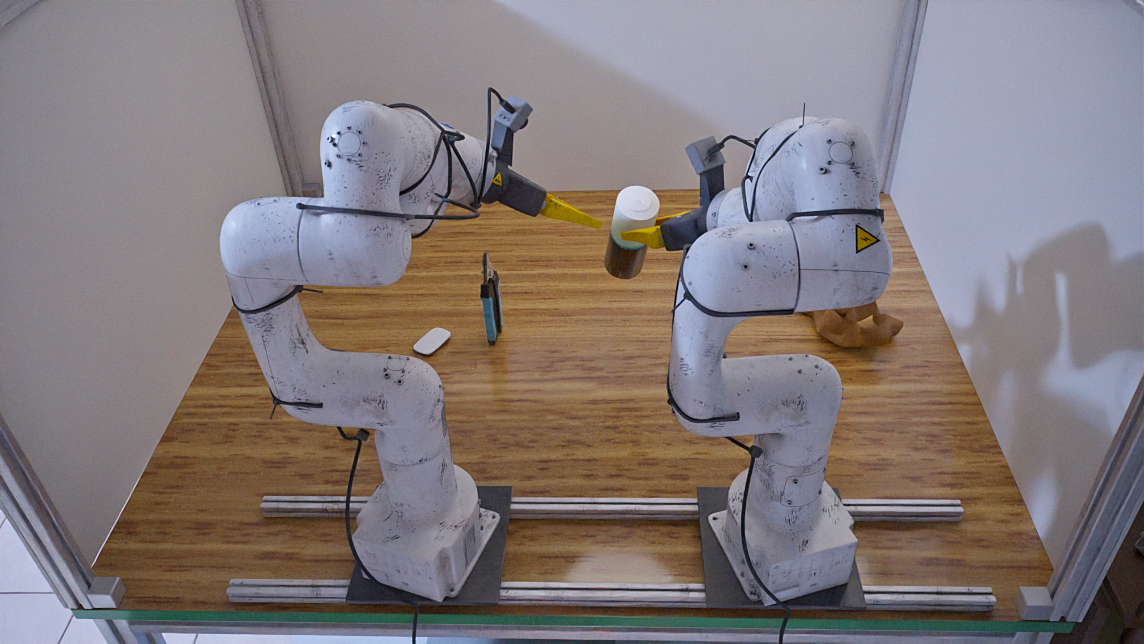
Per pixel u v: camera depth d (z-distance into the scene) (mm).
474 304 1557
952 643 1098
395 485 1027
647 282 1586
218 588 1128
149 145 1307
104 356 1192
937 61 1503
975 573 1101
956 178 1419
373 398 951
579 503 1187
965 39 1378
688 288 795
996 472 1222
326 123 820
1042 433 1129
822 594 1056
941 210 1487
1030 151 1158
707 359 835
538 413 1345
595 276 1606
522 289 1585
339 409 959
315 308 1566
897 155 1727
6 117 1006
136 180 1272
